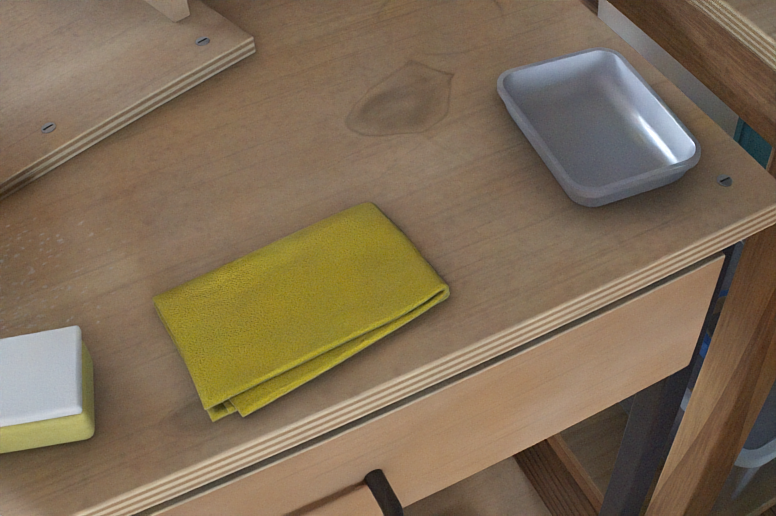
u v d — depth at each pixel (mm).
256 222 491
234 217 494
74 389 391
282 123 542
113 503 389
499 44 582
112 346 442
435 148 522
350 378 424
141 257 478
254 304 444
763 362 672
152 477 394
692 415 769
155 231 490
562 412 521
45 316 455
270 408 416
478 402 467
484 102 546
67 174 523
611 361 506
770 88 560
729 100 603
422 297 439
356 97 554
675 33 630
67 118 537
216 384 415
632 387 543
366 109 546
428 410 450
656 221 478
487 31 592
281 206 498
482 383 456
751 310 642
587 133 522
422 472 491
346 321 435
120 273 472
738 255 1107
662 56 1392
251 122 544
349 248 465
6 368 400
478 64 570
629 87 529
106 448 405
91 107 543
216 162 523
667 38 640
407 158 517
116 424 413
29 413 384
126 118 544
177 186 512
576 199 478
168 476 395
